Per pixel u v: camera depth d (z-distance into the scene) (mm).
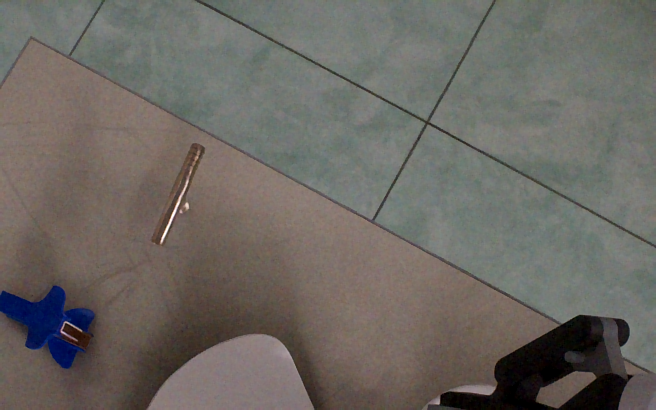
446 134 1723
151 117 926
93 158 919
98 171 917
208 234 911
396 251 913
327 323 902
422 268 912
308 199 918
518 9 1759
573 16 1760
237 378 874
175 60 1729
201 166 920
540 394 898
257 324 900
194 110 1716
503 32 1752
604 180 1717
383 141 1717
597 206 1710
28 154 918
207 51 1732
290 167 1706
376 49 1741
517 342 904
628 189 1716
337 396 893
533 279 1689
